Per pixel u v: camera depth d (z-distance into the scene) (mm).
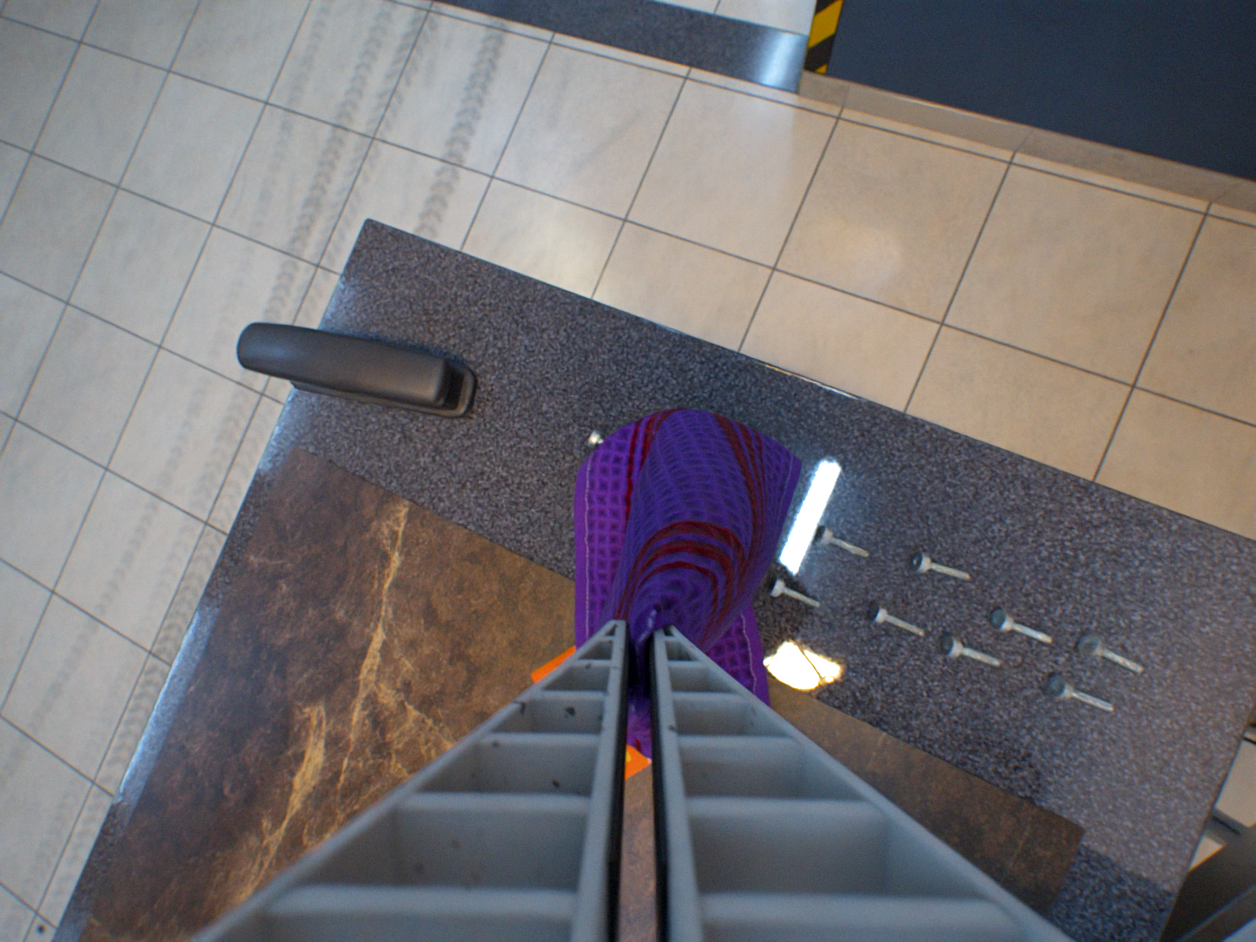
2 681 1552
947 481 303
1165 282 1105
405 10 1499
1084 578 287
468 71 1445
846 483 313
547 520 343
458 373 345
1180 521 281
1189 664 275
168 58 1639
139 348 1565
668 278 1296
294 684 364
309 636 365
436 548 354
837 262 1228
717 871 61
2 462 1621
